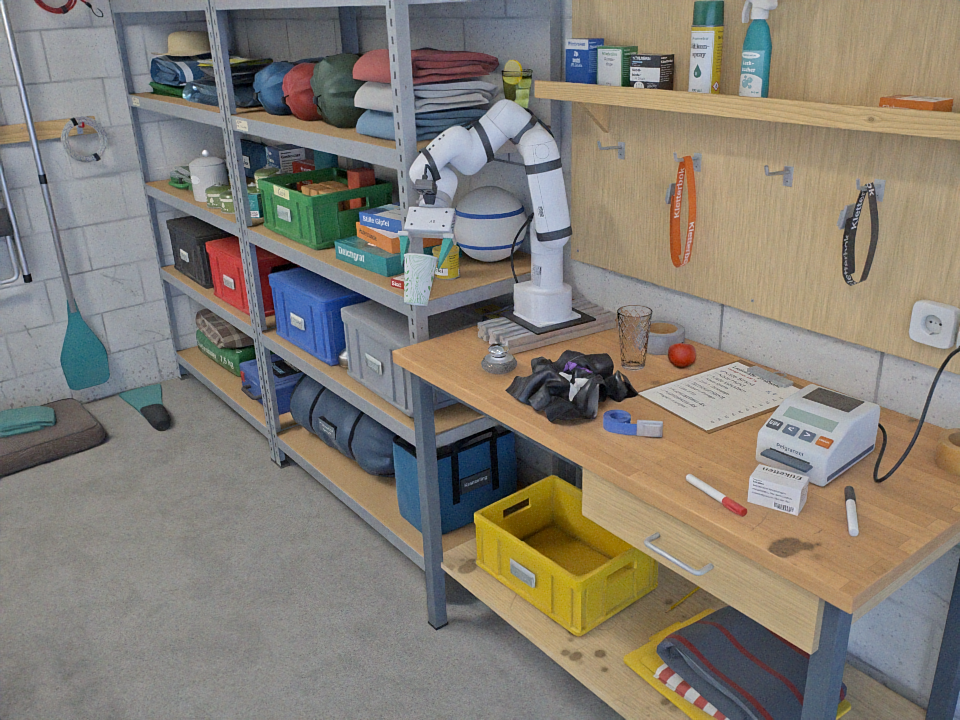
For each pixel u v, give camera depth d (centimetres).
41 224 365.7
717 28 178.7
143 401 394.7
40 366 381.9
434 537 235.8
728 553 143.8
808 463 151.2
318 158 321.5
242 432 365.1
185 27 377.7
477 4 250.2
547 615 216.9
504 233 239.0
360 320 257.0
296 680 230.9
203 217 332.0
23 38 342.4
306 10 331.2
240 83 321.9
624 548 231.2
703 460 161.8
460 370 204.7
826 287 181.3
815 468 150.4
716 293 205.2
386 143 218.0
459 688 226.0
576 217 237.3
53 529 302.6
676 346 198.8
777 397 184.0
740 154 189.7
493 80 253.3
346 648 241.6
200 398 398.2
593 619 212.3
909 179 161.4
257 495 318.1
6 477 337.7
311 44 335.0
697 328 215.4
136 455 350.1
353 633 247.1
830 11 165.1
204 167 336.8
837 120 156.3
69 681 233.9
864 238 171.7
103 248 383.7
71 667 238.8
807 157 177.0
